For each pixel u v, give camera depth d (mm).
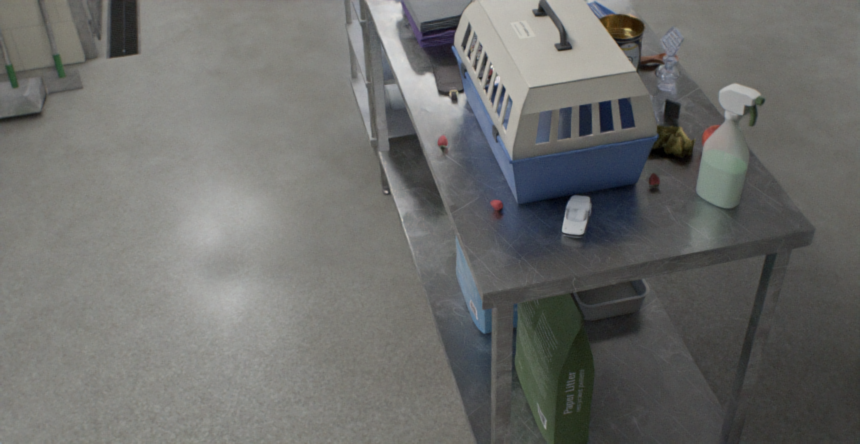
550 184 2054
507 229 2021
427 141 2260
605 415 2528
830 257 3246
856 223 3371
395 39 2611
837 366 2893
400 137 3557
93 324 3096
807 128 3797
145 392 2882
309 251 3331
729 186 2013
